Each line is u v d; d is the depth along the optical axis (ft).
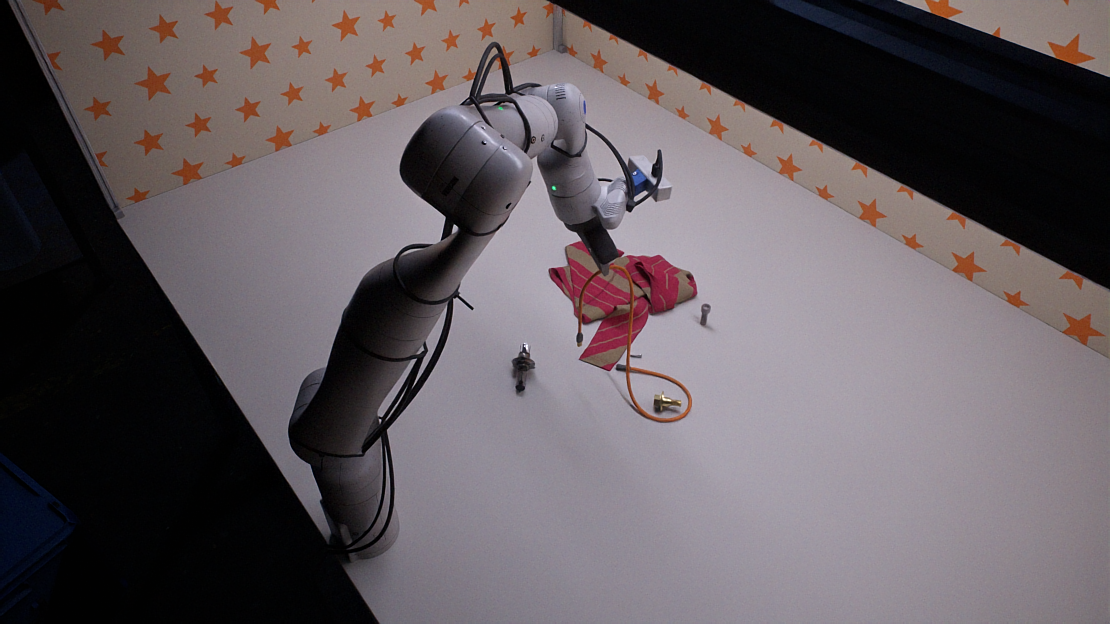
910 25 0.428
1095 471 4.160
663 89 6.773
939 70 0.388
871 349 4.786
